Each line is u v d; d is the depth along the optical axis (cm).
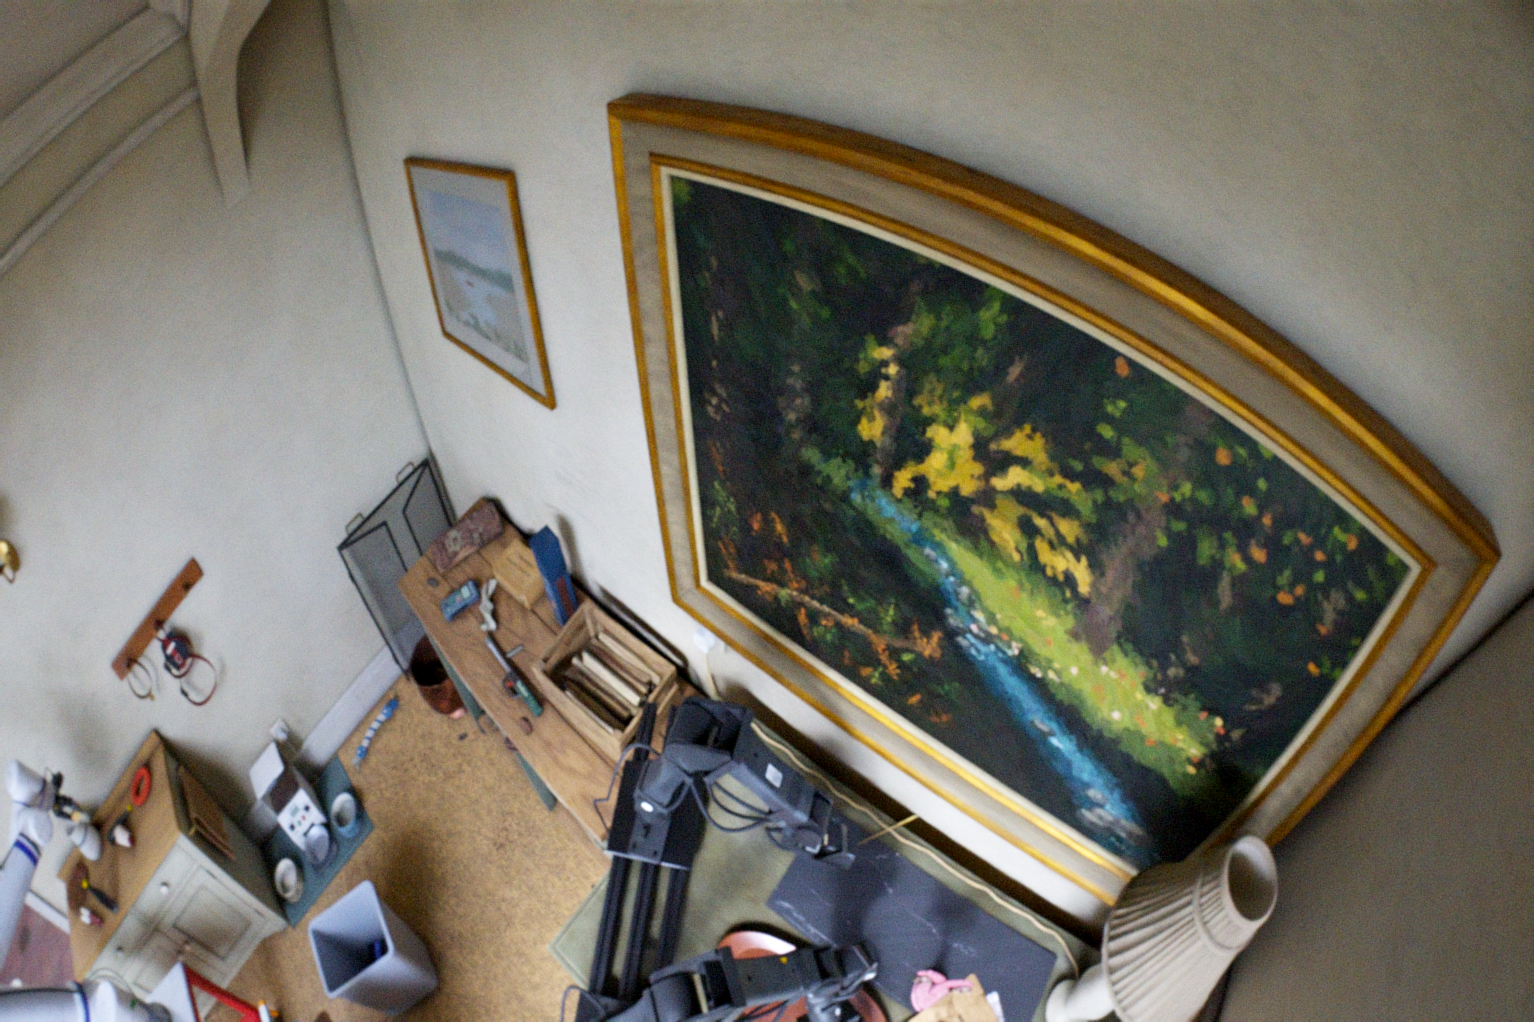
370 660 247.9
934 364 73.1
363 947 170.2
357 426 210.2
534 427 160.3
